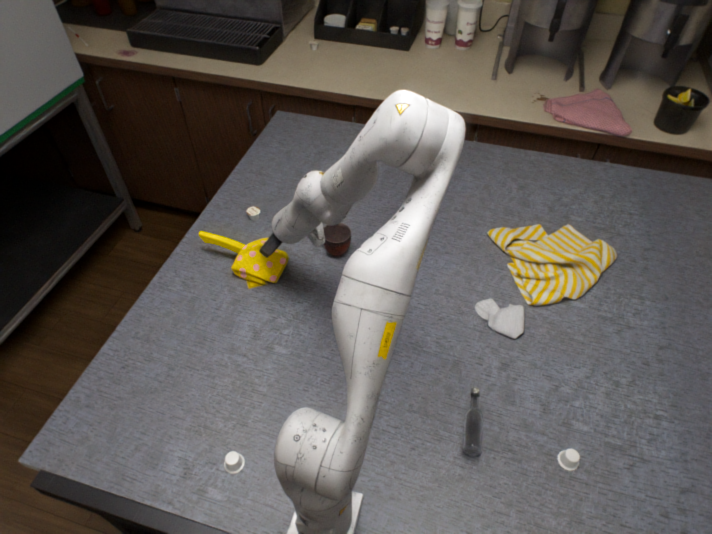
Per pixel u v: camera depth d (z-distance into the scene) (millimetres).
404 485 897
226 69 1865
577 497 883
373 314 583
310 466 587
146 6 2267
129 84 2043
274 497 883
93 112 2087
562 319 1146
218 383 1035
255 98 1911
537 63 1898
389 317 590
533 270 1221
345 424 595
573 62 1770
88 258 2442
